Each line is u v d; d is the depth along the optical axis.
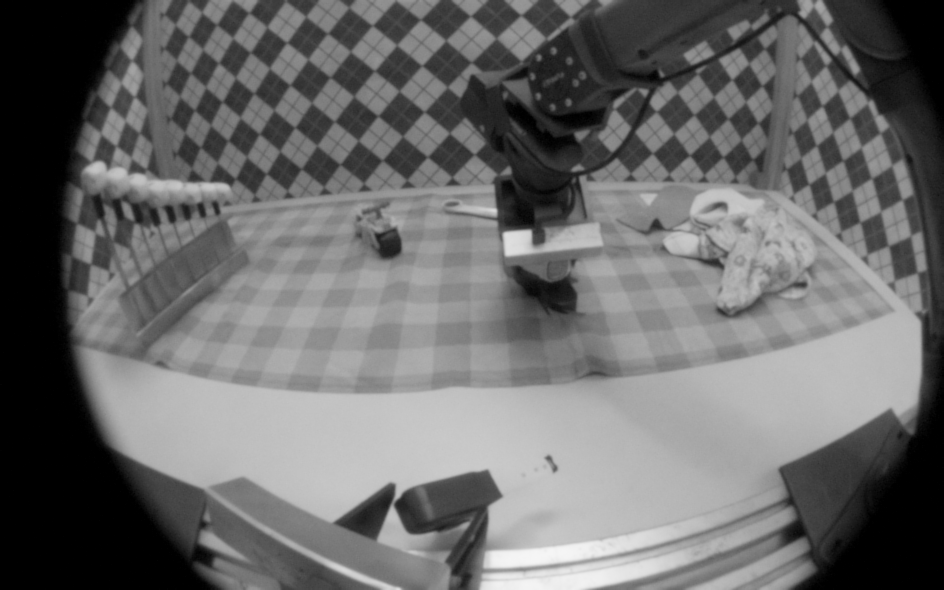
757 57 0.750
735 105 0.812
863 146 0.554
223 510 0.091
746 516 0.217
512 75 0.387
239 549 0.087
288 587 0.086
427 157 0.836
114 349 0.377
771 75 0.772
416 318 0.495
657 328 0.473
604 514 0.274
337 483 0.292
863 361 0.374
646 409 0.369
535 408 0.378
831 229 0.690
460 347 0.453
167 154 0.728
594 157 0.863
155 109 0.642
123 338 0.403
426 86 0.761
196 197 0.439
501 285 0.556
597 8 0.252
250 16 0.624
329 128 0.782
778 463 0.286
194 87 0.676
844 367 0.373
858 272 0.557
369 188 0.858
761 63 0.757
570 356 0.435
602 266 0.594
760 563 0.175
